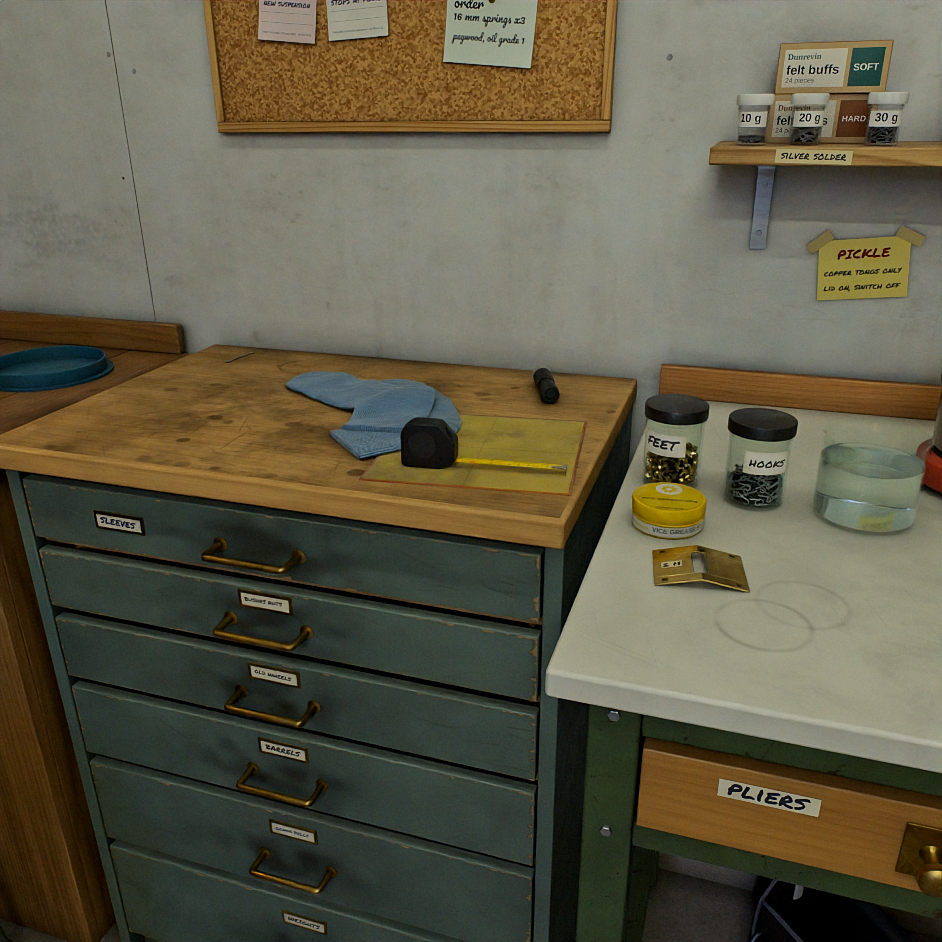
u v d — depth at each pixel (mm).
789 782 606
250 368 1274
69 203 1411
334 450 963
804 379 1124
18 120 1381
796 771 611
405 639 933
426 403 1054
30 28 1312
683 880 1522
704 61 1043
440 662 930
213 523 957
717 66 1040
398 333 1312
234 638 962
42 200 1425
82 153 1367
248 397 1145
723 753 629
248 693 1044
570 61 1079
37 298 1507
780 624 667
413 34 1126
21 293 1515
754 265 1113
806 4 988
